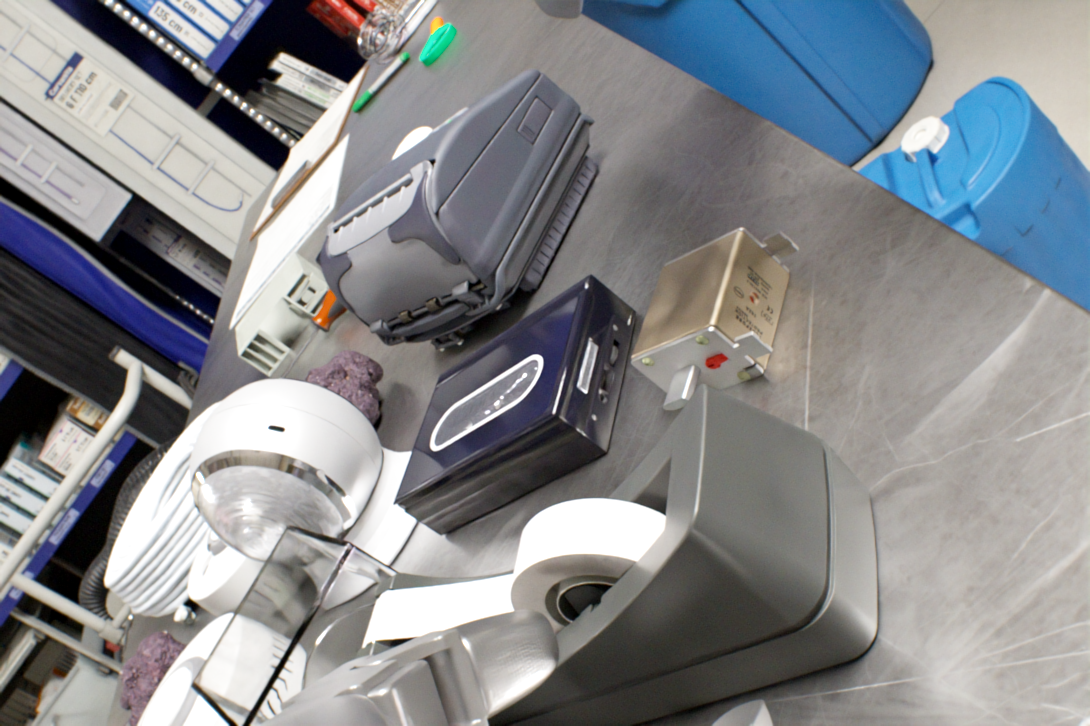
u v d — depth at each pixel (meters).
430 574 0.499
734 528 0.259
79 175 2.683
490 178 0.584
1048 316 0.295
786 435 0.290
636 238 0.543
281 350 1.007
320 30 3.300
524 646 0.274
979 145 1.208
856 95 2.057
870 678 0.270
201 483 0.527
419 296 0.626
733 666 0.287
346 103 1.718
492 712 0.266
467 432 0.480
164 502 0.829
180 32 2.631
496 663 0.267
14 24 2.543
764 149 0.491
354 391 0.669
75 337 2.673
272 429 0.521
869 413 0.330
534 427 0.436
